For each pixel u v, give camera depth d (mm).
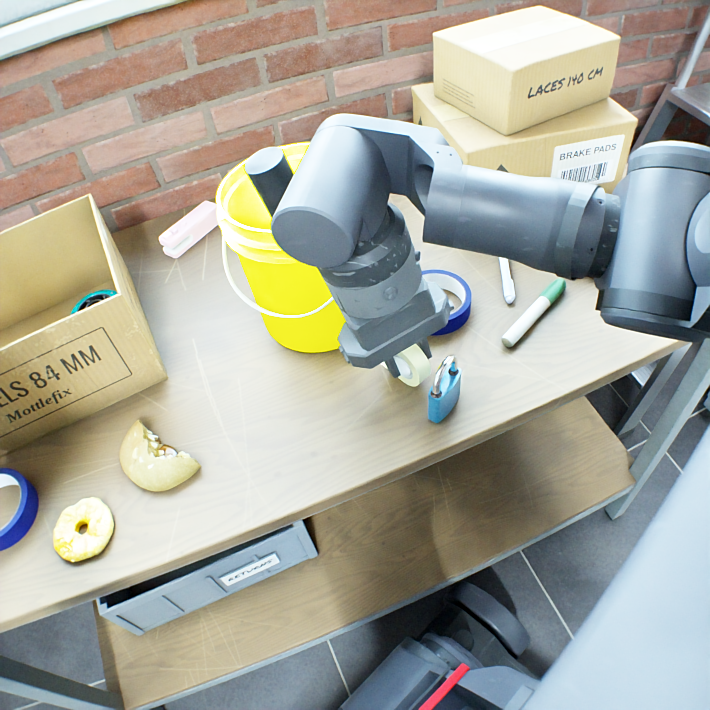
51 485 604
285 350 706
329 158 412
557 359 662
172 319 759
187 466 590
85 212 729
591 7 1015
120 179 907
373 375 670
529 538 1101
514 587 1245
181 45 796
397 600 1044
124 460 595
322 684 1141
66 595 519
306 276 590
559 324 697
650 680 57
